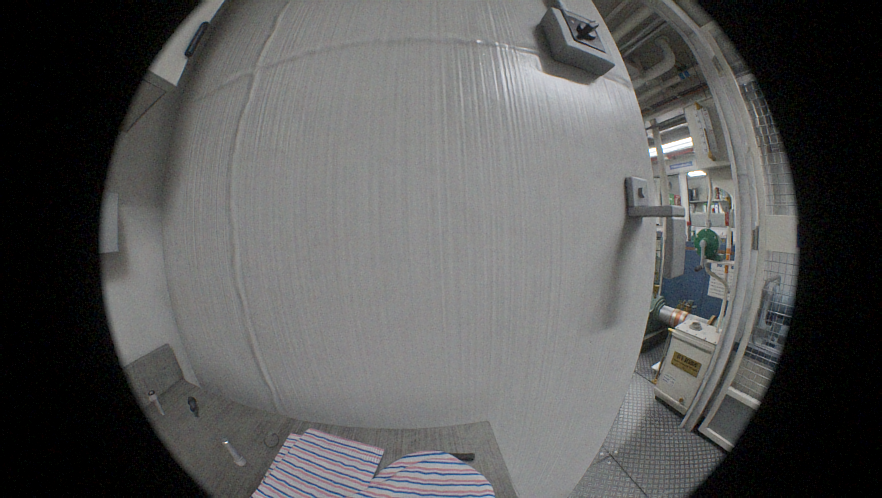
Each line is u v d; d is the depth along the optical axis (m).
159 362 0.102
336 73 0.175
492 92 0.196
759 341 0.285
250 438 0.111
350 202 0.189
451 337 0.210
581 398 0.242
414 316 0.204
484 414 0.223
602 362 0.240
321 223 0.187
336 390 0.200
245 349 0.183
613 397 0.254
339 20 0.165
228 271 0.175
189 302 0.166
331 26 0.165
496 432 0.229
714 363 0.443
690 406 0.514
